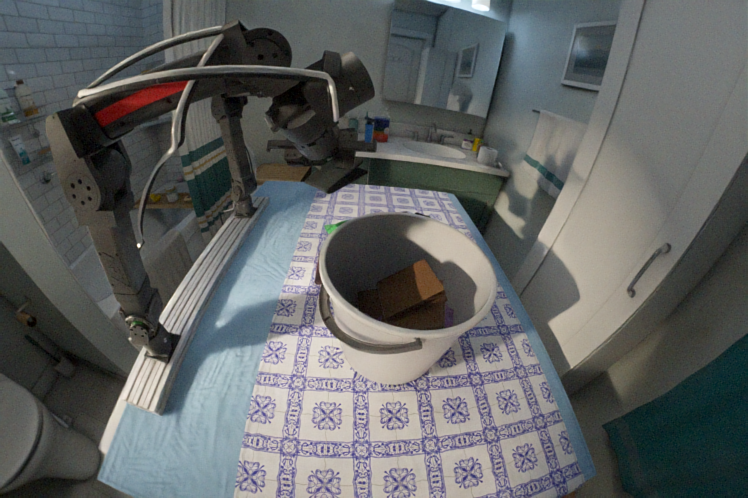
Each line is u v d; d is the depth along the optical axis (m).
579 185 0.537
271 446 0.312
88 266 0.932
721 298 0.265
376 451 0.332
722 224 0.210
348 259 0.465
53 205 0.681
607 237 0.453
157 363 0.347
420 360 0.340
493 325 0.573
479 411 0.397
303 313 0.547
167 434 0.272
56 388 0.581
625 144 0.380
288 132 0.237
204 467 0.252
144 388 0.303
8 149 0.375
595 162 0.481
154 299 0.321
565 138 0.807
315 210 0.925
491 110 1.558
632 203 0.378
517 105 1.241
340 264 0.443
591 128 0.472
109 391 0.728
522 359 0.494
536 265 0.717
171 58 0.760
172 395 0.332
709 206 0.197
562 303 0.592
